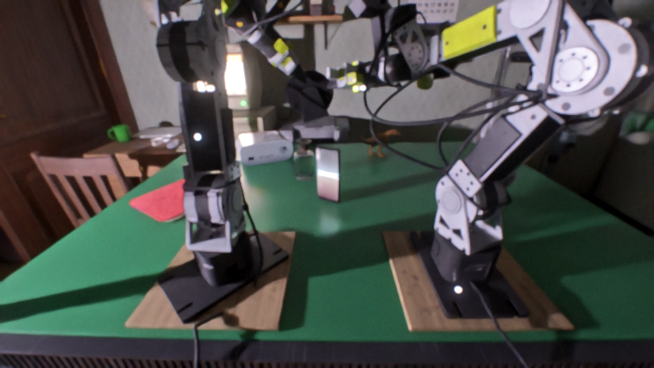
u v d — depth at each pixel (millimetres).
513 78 1754
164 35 350
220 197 414
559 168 2009
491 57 1707
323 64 1774
